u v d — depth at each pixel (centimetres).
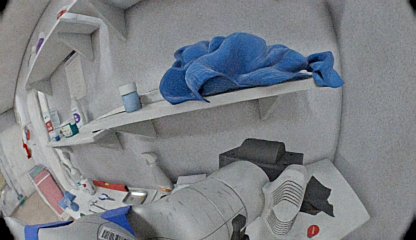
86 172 84.8
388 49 13.1
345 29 30.2
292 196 10.4
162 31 46.9
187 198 9.8
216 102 25.2
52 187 103.0
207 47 35.9
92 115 63.8
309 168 54.6
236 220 9.1
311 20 37.9
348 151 42.5
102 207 59.4
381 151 21.6
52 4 40.0
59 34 30.1
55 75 59.7
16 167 100.0
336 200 32.6
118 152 69.0
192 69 21.0
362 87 30.7
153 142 63.0
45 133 109.3
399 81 11.8
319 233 25.1
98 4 29.8
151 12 44.5
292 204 10.3
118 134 64.7
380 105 22.3
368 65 24.8
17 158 114.3
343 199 31.0
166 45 48.6
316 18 37.1
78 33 41.0
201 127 57.5
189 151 61.9
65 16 30.5
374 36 17.2
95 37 49.4
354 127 38.3
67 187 125.0
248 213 10.6
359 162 34.0
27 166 149.3
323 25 37.4
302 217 34.2
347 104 41.9
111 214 7.5
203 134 58.4
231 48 22.9
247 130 55.6
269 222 11.9
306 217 33.4
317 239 23.5
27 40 48.5
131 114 28.2
